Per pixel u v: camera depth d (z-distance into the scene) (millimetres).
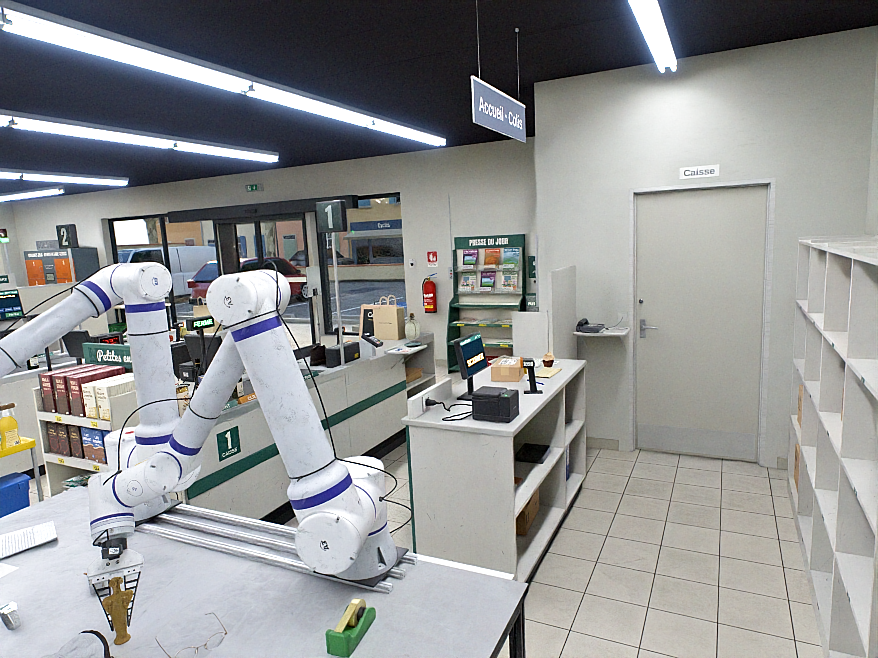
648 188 4312
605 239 4507
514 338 4153
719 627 2599
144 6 2779
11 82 3872
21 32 2733
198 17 2943
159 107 4741
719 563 3089
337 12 2968
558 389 3275
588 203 4520
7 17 2634
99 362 3079
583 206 4540
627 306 4516
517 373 3422
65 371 2922
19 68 3595
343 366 4265
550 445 3522
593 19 3247
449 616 1440
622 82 4272
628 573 3040
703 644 2499
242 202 9313
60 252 10767
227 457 3263
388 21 3125
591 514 3690
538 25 3298
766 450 4248
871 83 3642
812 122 3808
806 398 3241
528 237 7336
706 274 4286
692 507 3716
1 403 4489
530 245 7341
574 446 4034
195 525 1942
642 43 3712
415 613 1458
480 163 7456
